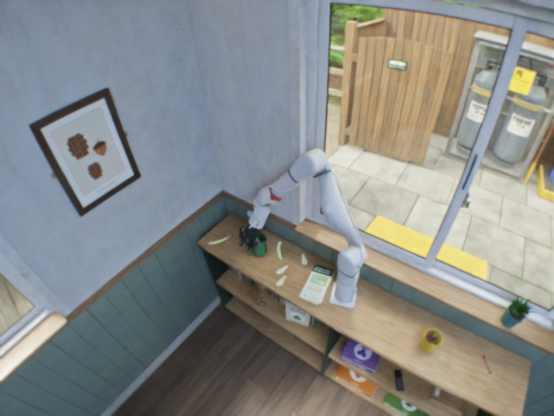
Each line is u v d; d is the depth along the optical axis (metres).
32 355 1.069
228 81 1.242
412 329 1.238
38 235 0.970
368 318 1.297
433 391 1.323
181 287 1.821
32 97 0.787
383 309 1.325
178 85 1.254
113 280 1.349
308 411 1.675
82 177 1.036
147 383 1.817
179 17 1.104
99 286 1.296
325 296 1.397
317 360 1.853
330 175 1.138
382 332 1.241
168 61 1.160
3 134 0.752
